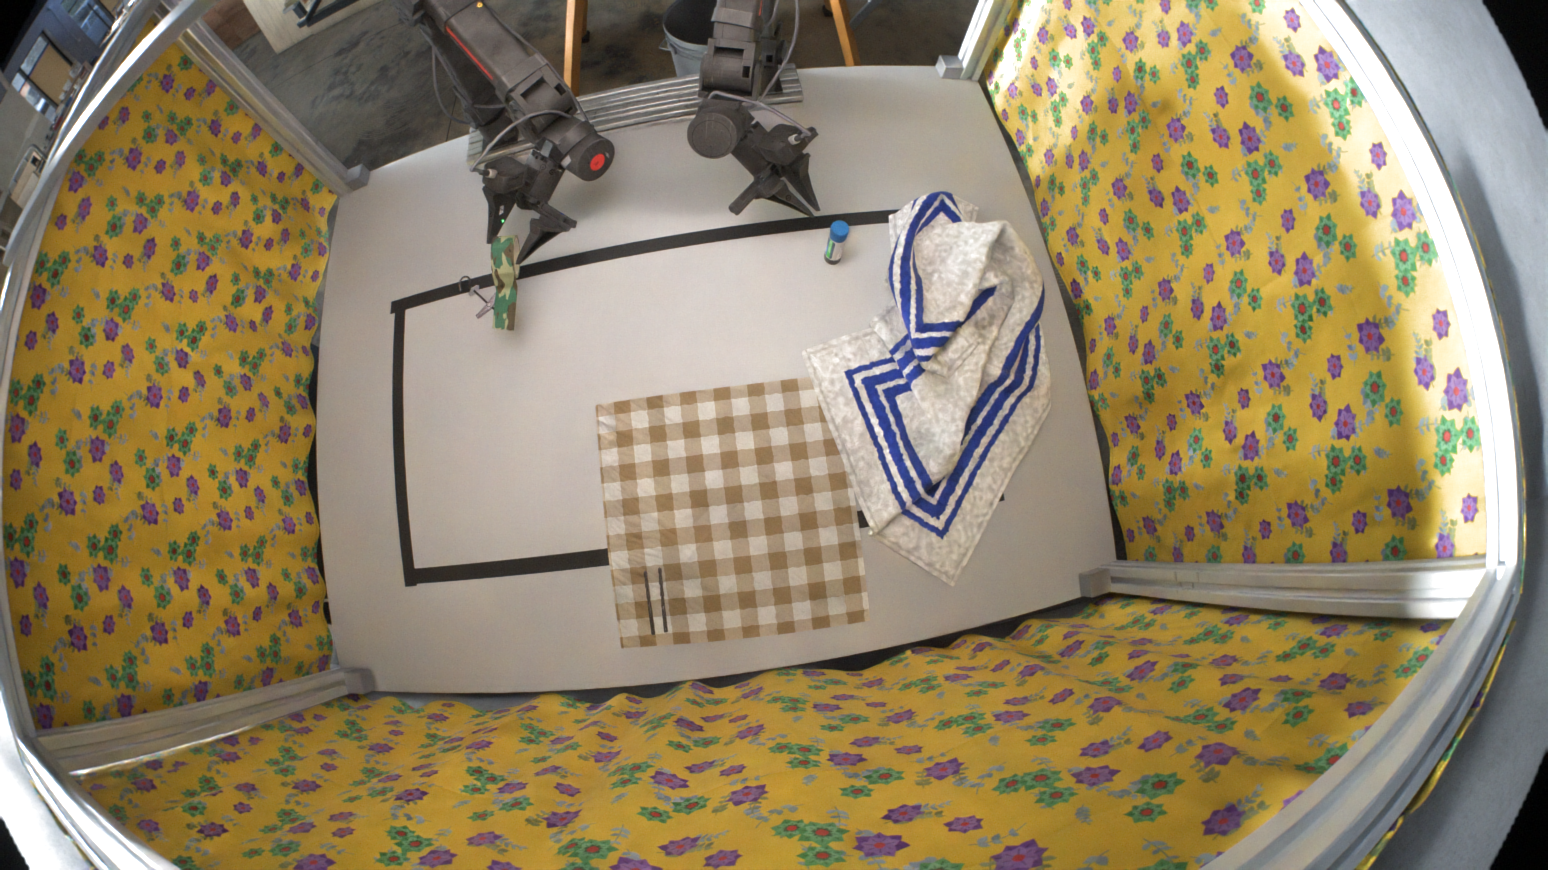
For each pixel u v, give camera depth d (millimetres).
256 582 609
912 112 905
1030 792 300
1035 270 819
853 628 775
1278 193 368
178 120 406
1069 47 637
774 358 833
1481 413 137
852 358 828
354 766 452
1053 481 806
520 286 852
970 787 342
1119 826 223
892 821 319
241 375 642
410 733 591
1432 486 217
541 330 840
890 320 827
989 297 835
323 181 819
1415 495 240
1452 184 128
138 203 363
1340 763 113
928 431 810
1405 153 160
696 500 801
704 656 769
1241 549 514
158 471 442
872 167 884
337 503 797
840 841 298
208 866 167
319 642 724
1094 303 792
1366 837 76
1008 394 820
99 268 307
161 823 178
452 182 886
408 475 806
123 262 355
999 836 266
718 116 606
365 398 825
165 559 430
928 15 1865
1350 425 324
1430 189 149
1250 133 373
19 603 143
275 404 712
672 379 828
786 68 888
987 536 794
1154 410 675
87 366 301
